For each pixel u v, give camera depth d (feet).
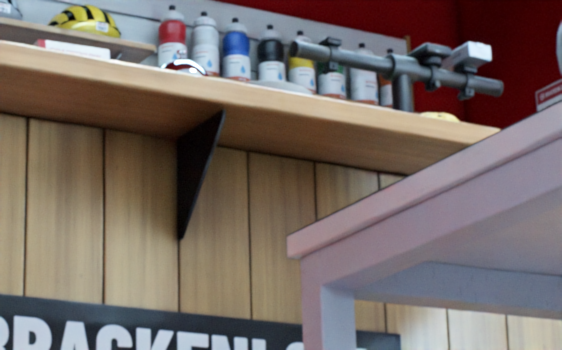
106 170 6.048
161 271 6.024
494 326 6.689
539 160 4.094
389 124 6.164
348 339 5.047
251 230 6.269
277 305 6.218
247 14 13.909
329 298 5.063
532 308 5.424
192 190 6.039
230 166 6.314
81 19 12.127
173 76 5.766
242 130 6.139
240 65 13.255
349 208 4.900
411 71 6.915
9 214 5.803
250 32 13.865
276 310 6.209
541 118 4.057
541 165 4.083
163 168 6.167
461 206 4.396
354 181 6.576
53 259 5.830
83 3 13.159
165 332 5.936
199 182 5.993
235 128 6.116
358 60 6.824
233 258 6.190
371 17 14.637
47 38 12.022
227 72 13.265
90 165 6.022
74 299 5.820
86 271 5.877
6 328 5.645
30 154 5.918
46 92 5.719
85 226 5.933
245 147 6.343
